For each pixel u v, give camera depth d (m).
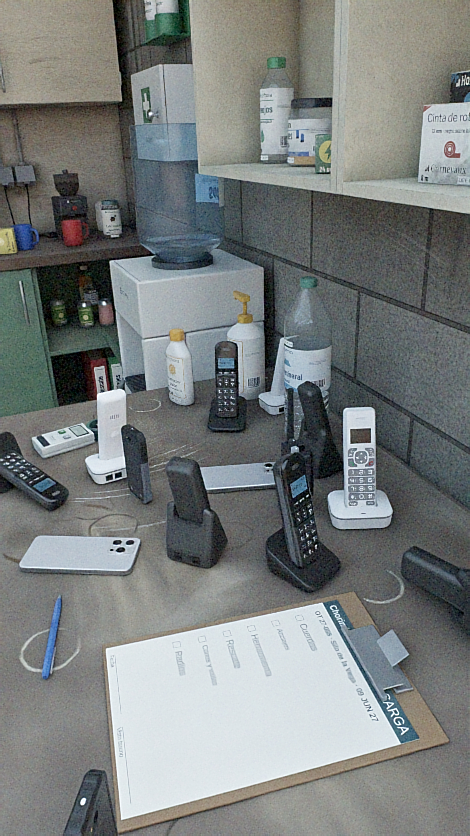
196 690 0.673
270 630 0.750
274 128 1.197
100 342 2.543
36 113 2.638
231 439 1.225
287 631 0.748
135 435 0.967
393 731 0.618
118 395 1.017
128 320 1.622
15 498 1.054
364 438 0.932
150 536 0.942
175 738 0.620
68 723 0.646
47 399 2.506
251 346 1.340
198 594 0.820
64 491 1.018
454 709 0.644
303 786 0.575
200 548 0.852
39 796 0.574
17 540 0.944
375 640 0.720
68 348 2.488
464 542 0.900
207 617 0.781
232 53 1.196
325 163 0.922
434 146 0.715
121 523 0.976
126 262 1.678
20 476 1.028
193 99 1.818
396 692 0.660
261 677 0.686
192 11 1.141
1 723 0.648
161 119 1.817
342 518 0.926
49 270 2.875
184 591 0.827
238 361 1.357
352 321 1.285
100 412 1.021
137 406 1.388
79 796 0.440
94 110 2.720
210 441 1.220
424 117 0.719
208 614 0.786
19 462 1.057
